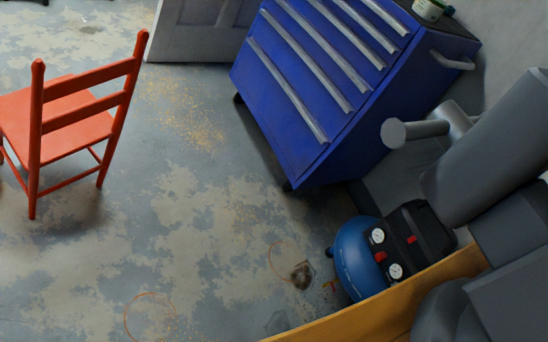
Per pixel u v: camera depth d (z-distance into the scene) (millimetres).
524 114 76
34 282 973
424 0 567
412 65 626
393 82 671
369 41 731
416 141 856
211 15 1579
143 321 885
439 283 134
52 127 819
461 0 638
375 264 754
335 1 827
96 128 1008
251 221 1117
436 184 125
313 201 1166
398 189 924
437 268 142
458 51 589
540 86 68
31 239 1077
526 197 77
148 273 995
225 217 1134
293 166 1077
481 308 83
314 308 857
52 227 1110
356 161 972
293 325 828
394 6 631
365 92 757
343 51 836
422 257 606
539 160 68
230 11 1562
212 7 1544
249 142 1397
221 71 1761
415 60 613
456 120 128
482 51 585
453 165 115
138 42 770
